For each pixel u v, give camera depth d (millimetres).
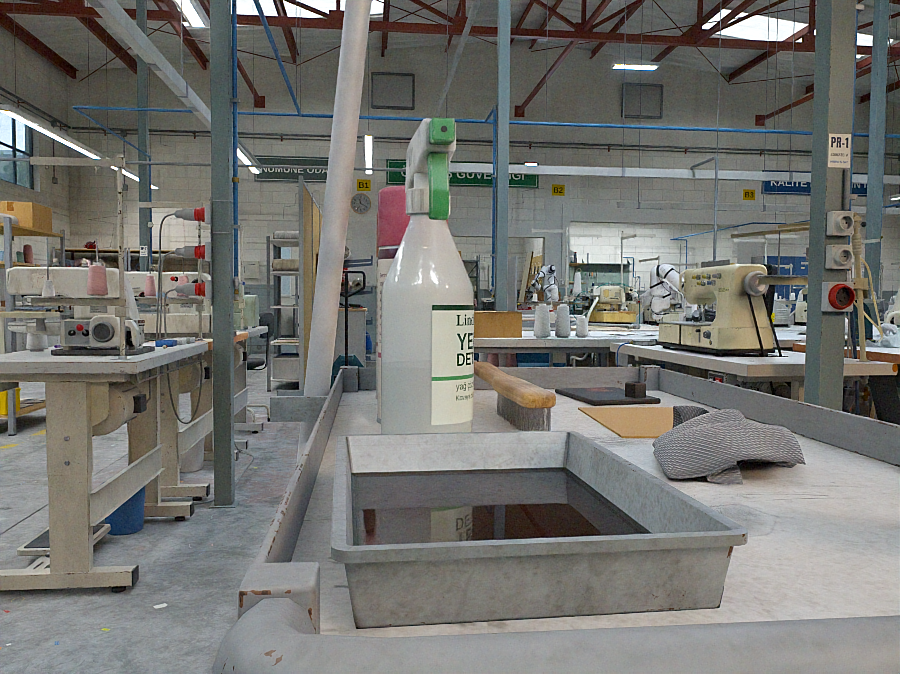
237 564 2669
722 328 2720
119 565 2650
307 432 666
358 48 655
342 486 322
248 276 12675
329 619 257
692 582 265
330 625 253
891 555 327
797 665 154
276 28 11364
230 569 2619
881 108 5957
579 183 13332
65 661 1949
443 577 250
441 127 496
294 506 327
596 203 13387
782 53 12288
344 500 300
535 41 12722
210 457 4251
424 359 527
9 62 10328
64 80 12179
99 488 2439
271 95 12652
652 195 13496
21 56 10682
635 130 13392
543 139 13216
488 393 884
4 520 3171
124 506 2974
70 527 2380
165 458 3472
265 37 11690
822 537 352
